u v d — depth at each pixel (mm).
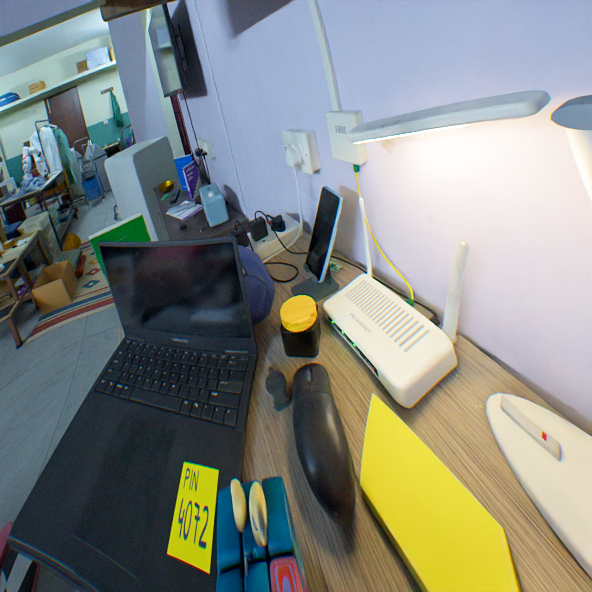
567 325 256
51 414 1133
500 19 223
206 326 423
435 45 277
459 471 251
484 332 314
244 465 276
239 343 402
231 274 404
